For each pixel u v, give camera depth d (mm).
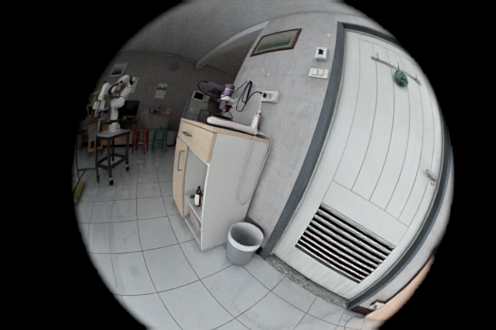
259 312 381
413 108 206
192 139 586
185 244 668
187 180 741
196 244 714
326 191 629
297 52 545
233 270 634
